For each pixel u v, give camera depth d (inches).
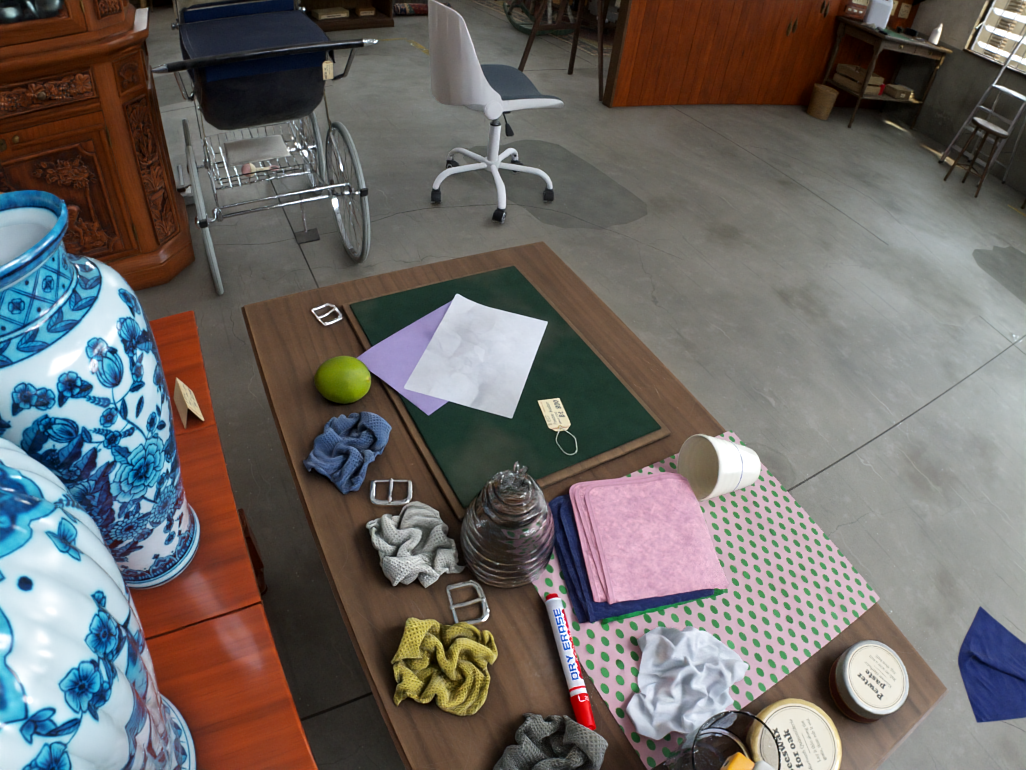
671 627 22.94
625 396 31.72
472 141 126.99
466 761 18.70
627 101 154.85
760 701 20.81
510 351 33.30
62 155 63.54
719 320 88.04
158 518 18.80
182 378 29.05
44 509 9.34
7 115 56.62
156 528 18.99
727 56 158.59
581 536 24.78
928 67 184.40
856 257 109.25
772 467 68.04
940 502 65.88
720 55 157.28
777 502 27.93
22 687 7.16
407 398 30.09
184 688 18.46
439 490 26.86
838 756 17.86
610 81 149.51
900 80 196.79
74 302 13.78
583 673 21.39
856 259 108.63
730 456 26.15
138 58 63.56
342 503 25.82
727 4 145.61
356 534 24.80
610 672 21.43
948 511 64.89
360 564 23.82
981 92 169.84
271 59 60.11
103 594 9.85
